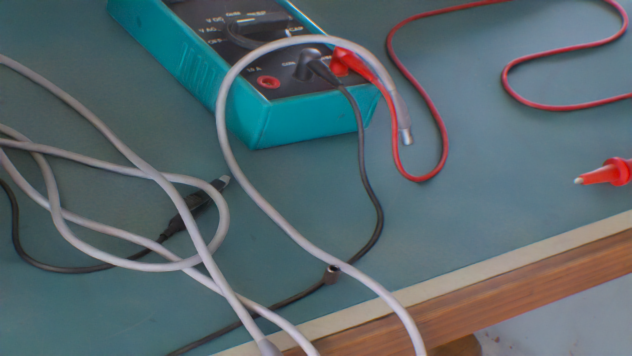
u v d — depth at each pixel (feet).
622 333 4.779
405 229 3.275
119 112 3.422
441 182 3.422
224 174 3.316
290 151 3.417
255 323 2.980
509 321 5.112
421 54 3.808
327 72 3.344
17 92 3.416
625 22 4.070
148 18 3.576
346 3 3.932
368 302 3.090
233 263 3.102
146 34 3.599
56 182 3.203
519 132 3.621
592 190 3.494
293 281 3.090
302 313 3.023
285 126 3.381
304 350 2.939
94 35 3.635
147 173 3.208
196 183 3.182
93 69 3.530
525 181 3.477
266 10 3.610
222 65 3.395
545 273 3.255
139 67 3.566
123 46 3.621
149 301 2.977
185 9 3.555
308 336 2.986
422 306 3.107
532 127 3.646
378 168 3.423
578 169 3.547
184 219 3.073
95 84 3.487
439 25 3.926
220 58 3.409
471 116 3.639
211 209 3.219
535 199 3.432
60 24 3.647
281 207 3.263
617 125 3.712
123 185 3.231
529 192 3.448
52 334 2.867
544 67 3.857
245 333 2.954
